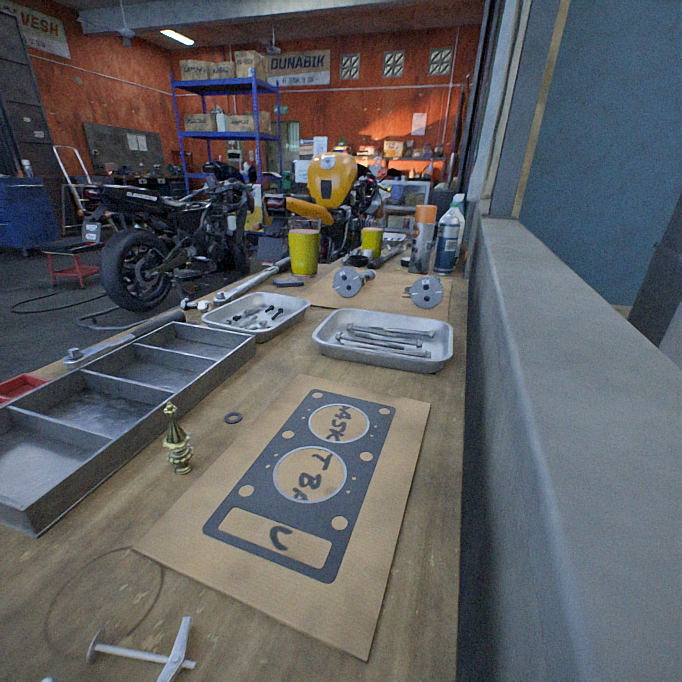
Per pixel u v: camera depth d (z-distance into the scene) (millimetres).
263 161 7981
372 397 435
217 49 7338
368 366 513
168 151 8110
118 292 2425
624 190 2980
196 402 415
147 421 346
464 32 5971
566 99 2863
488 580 292
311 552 255
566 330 401
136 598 228
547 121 2957
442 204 4130
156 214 2575
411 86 6501
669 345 1660
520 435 256
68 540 262
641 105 2738
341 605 224
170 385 445
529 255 794
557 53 2688
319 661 201
